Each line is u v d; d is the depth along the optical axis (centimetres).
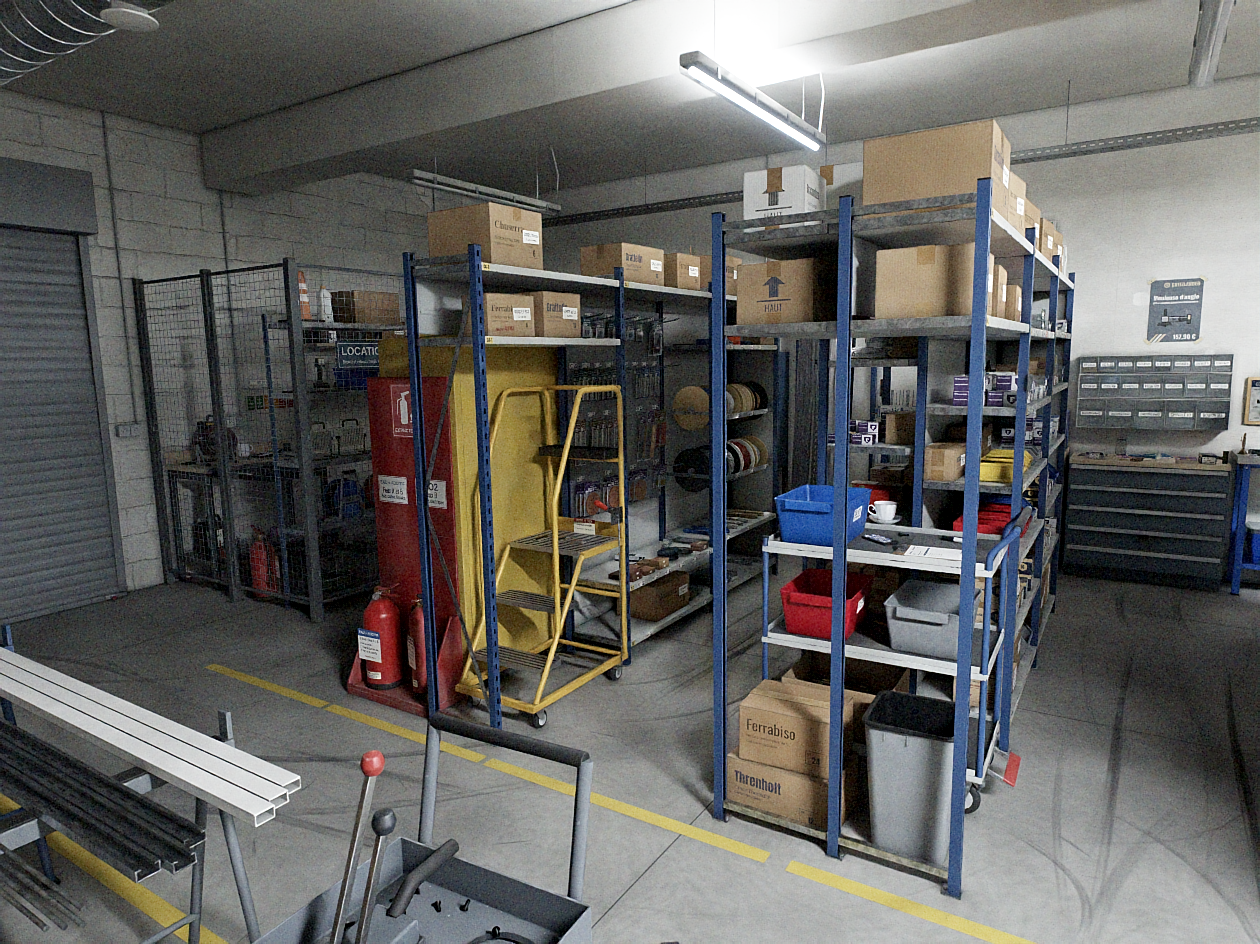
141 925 226.7
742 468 530.4
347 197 699.5
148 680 404.8
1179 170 529.3
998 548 251.9
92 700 199.4
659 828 268.9
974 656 274.6
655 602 442.0
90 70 459.5
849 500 316.1
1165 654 413.9
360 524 521.4
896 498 361.2
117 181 543.7
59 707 195.2
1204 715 344.2
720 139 629.7
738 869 246.5
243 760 167.2
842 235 224.9
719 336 249.6
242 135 560.7
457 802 287.1
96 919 229.6
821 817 259.6
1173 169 531.0
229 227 611.7
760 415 562.5
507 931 120.0
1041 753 314.3
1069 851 252.3
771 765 269.2
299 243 662.8
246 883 179.6
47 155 508.5
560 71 410.7
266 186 595.4
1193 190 526.7
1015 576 304.7
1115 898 230.3
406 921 115.2
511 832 268.2
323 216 680.4
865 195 231.9
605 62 395.7
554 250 814.3
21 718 363.3
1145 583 539.4
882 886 237.4
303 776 307.3
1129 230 548.5
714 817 274.0
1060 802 279.9
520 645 407.6
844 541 239.8
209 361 515.4
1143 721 339.7
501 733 126.4
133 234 554.3
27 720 361.1
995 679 300.6
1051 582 479.7
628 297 451.2
